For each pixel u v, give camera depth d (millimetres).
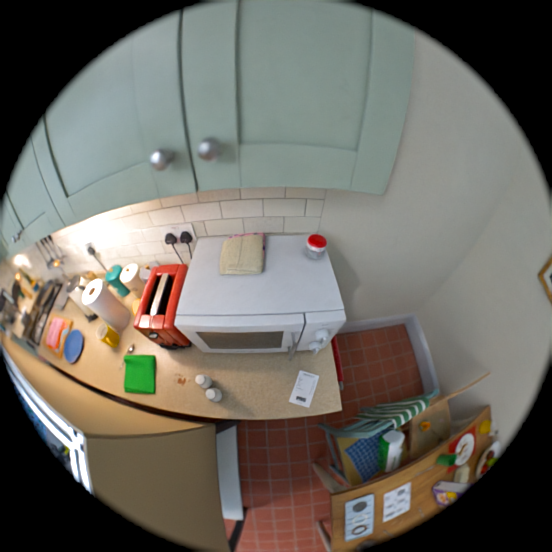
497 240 591
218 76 129
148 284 588
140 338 634
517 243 423
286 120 194
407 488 296
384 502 275
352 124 194
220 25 61
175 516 105
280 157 232
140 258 763
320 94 162
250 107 176
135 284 695
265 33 84
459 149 377
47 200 166
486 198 516
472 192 516
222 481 657
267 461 924
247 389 555
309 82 148
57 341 475
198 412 486
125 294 752
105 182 205
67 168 151
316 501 659
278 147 220
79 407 155
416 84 240
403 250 844
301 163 241
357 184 267
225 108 168
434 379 1103
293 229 718
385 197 609
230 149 216
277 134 210
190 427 386
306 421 1144
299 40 94
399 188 572
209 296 485
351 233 753
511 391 304
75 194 195
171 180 238
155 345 625
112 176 202
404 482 328
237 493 603
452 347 991
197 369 586
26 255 505
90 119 110
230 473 707
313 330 489
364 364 1432
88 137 133
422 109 308
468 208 594
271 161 237
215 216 644
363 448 676
